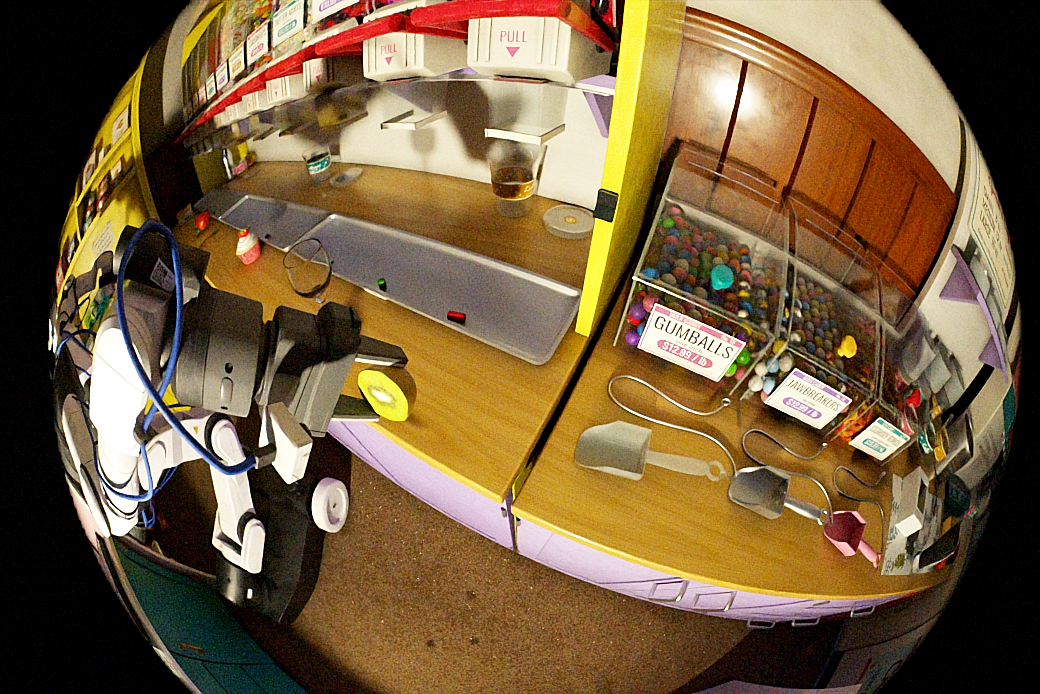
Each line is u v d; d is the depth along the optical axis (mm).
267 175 907
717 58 363
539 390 432
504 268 547
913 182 246
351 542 1008
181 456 477
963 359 268
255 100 336
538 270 562
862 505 323
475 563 1021
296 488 885
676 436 420
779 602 397
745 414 439
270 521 848
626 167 296
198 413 606
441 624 864
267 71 223
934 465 317
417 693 655
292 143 887
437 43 237
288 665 569
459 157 716
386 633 806
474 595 947
